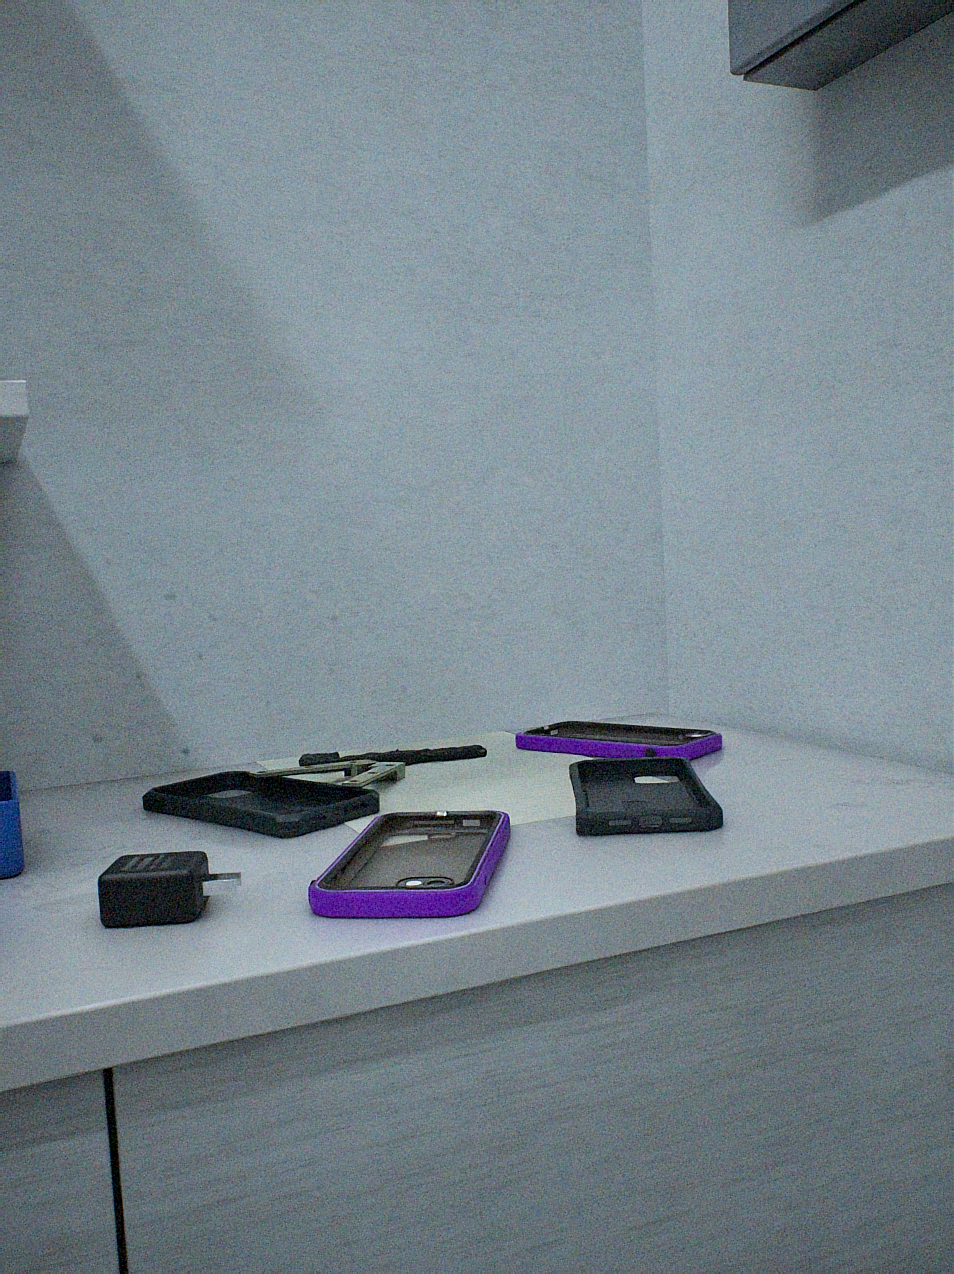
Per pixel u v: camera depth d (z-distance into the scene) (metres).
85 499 0.819
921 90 0.704
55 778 0.821
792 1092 0.546
